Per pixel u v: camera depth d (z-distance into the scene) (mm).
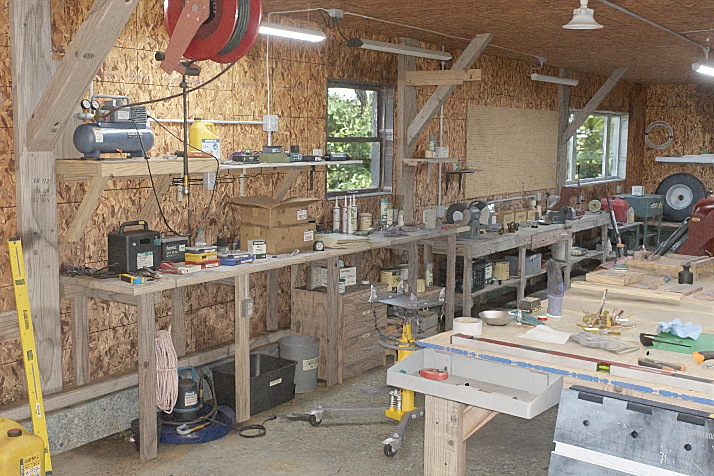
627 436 2573
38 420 4266
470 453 4623
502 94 9057
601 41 7367
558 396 2857
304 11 5760
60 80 4089
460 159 8378
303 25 6161
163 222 5190
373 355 6190
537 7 5435
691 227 7193
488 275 8035
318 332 5945
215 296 5627
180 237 5056
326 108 6468
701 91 13033
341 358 5853
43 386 4499
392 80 7220
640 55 8601
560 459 2688
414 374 3153
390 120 7289
